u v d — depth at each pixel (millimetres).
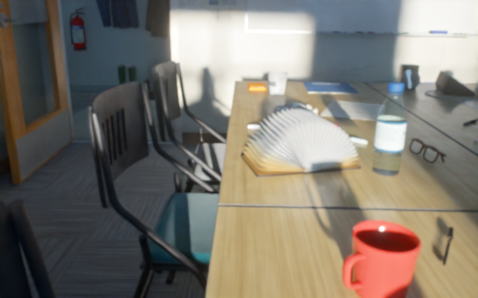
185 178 2888
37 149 2964
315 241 724
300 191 918
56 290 1749
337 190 927
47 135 3118
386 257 539
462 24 3298
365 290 573
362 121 1497
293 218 800
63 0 5271
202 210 1420
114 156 1312
